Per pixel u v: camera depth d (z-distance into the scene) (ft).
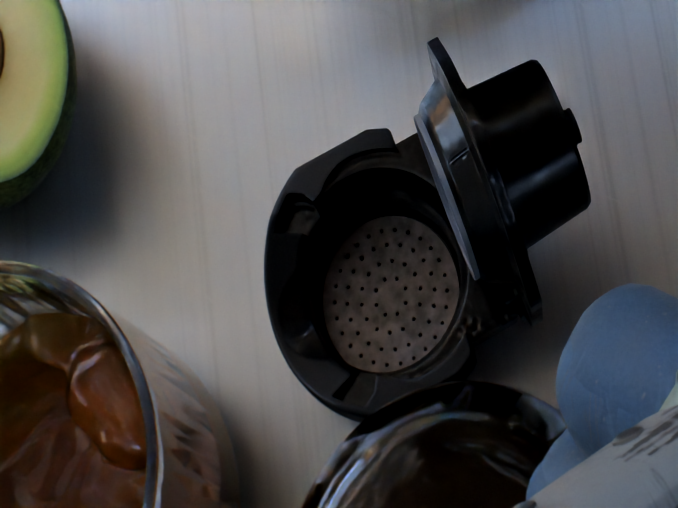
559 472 0.495
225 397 1.396
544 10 1.501
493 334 1.319
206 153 1.462
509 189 1.189
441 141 1.185
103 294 1.424
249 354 1.407
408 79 1.482
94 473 1.310
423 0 1.505
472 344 1.309
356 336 1.387
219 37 1.496
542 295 1.421
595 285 1.423
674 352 0.447
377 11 1.502
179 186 1.453
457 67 1.485
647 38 1.492
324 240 1.374
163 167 1.459
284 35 1.496
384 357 1.382
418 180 1.344
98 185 1.454
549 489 0.308
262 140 1.466
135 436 1.202
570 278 1.425
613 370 0.453
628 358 0.451
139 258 1.434
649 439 0.308
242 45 1.493
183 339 1.412
